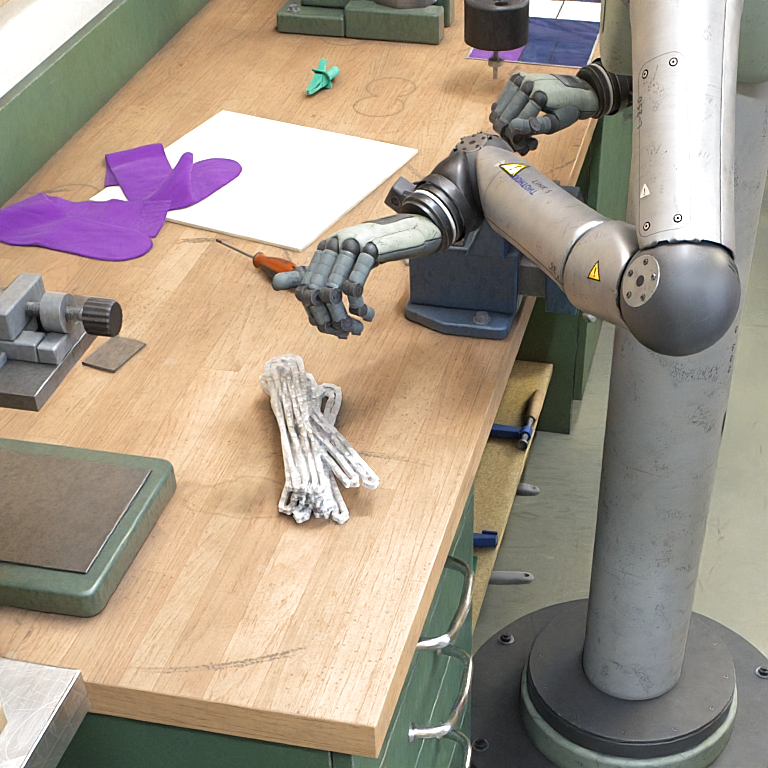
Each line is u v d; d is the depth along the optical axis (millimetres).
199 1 2127
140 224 1606
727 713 1985
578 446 2668
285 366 1303
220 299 1483
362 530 1191
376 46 2026
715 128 1025
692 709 1952
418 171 1715
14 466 1207
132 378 1368
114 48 1868
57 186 1685
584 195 2338
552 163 1732
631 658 1906
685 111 1021
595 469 2613
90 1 1817
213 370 1379
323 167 1713
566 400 2640
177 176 1631
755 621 2298
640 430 1640
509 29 1796
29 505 1166
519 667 2150
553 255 1132
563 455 2646
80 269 1531
